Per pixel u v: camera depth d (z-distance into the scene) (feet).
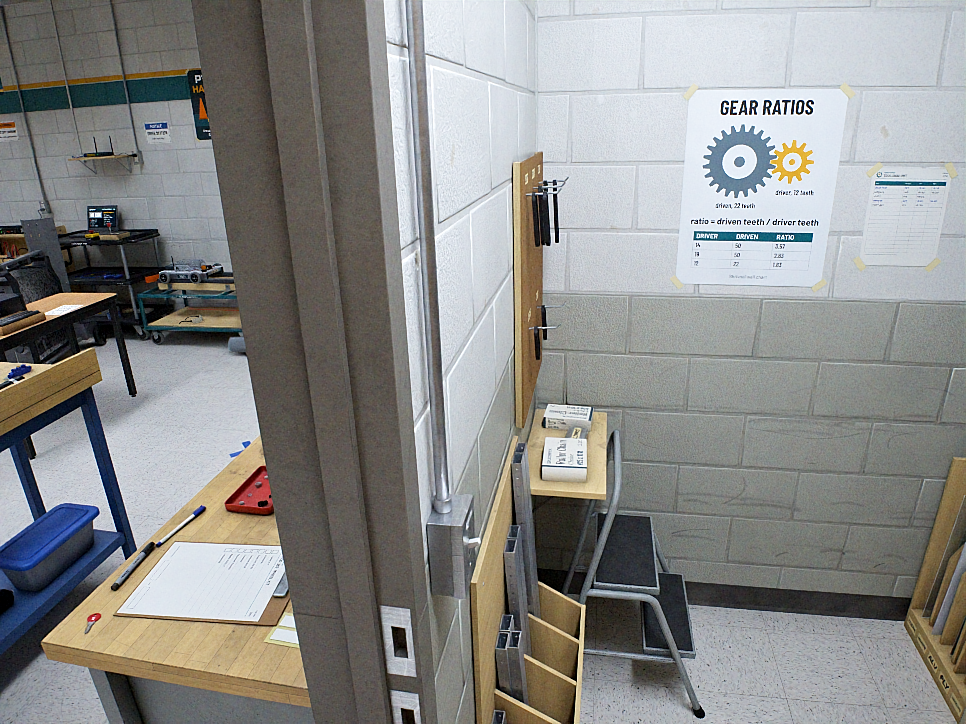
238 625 3.662
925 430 6.472
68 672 6.935
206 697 3.788
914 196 5.696
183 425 12.906
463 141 3.026
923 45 5.261
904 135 5.543
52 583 7.402
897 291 6.036
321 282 1.949
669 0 5.515
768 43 5.491
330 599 2.488
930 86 5.366
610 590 5.946
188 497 10.355
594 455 6.080
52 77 17.634
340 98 1.782
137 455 11.744
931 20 5.182
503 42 4.058
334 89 1.775
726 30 5.516
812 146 5.717
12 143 18.637
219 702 3.781
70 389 7.277
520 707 4.497
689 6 5.503
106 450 8.006
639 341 6.703
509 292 4.770
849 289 6.116
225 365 16.124
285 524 2.389
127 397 14.350
